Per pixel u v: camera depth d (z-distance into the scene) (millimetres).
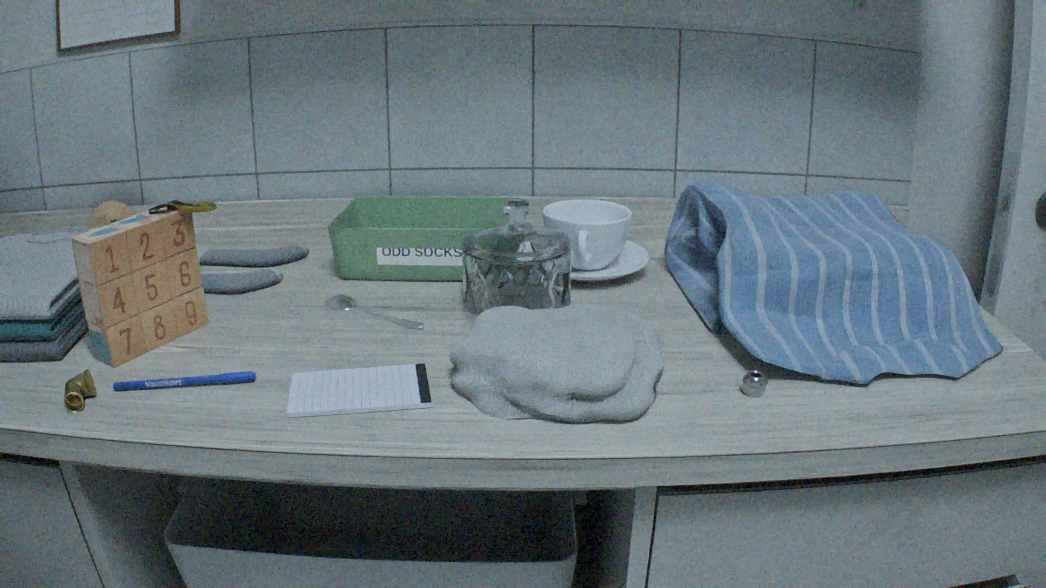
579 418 643
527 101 1045
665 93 1039
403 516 1120
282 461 605
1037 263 936
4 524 672
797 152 1067
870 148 1062
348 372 718
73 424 617
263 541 1034
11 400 648
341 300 874
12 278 763
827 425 633
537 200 1088
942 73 1018
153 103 1037
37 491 652
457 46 1016
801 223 872
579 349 664
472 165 1078
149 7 974
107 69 1014
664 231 1104
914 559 677
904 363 717
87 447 605
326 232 1105
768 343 724
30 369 711
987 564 687
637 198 1089
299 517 1120
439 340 797
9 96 1021
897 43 1005
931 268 778
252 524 1001
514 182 1087
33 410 634
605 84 1036
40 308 702
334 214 1095
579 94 1041
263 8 994
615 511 778
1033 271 940
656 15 1002
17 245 881
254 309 870
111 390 680
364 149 1069
